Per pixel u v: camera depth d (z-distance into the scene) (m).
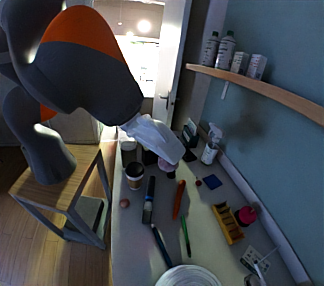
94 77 0.149
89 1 0.893
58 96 0.139
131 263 0.276
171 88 0.899
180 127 1.282
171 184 0.524
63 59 0.118
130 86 0.189
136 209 0.415
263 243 0.333
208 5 0.629
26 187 0.446
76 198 0.509
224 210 0.404
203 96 0.844
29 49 0.128
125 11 2.336
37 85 0.117
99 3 1.782
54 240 0.810
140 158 0.628
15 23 0.090
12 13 0.079
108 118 0.197
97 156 0.739
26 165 1.365
